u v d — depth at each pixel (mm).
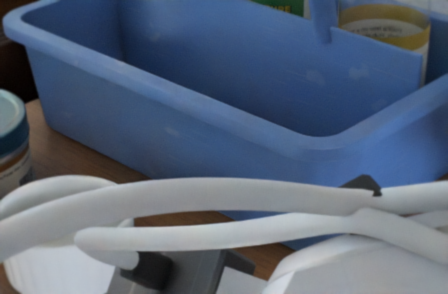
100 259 296
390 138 644
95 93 739
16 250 170
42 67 777
